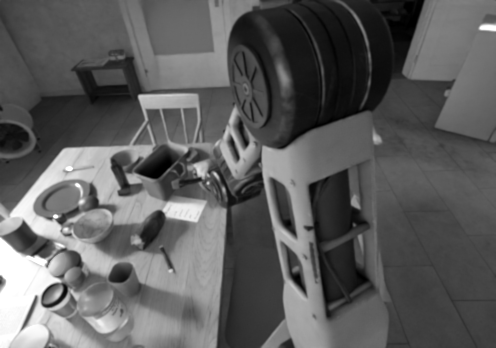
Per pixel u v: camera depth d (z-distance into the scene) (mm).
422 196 2012
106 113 3222
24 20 3079
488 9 2792
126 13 3002
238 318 1037
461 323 1386
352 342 275
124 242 969
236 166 364
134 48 3239
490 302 1451
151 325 760
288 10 186
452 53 3105
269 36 170
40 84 3565
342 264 264
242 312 1052
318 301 257
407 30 4796
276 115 189
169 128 2899
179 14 3028
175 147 1149
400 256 1673
